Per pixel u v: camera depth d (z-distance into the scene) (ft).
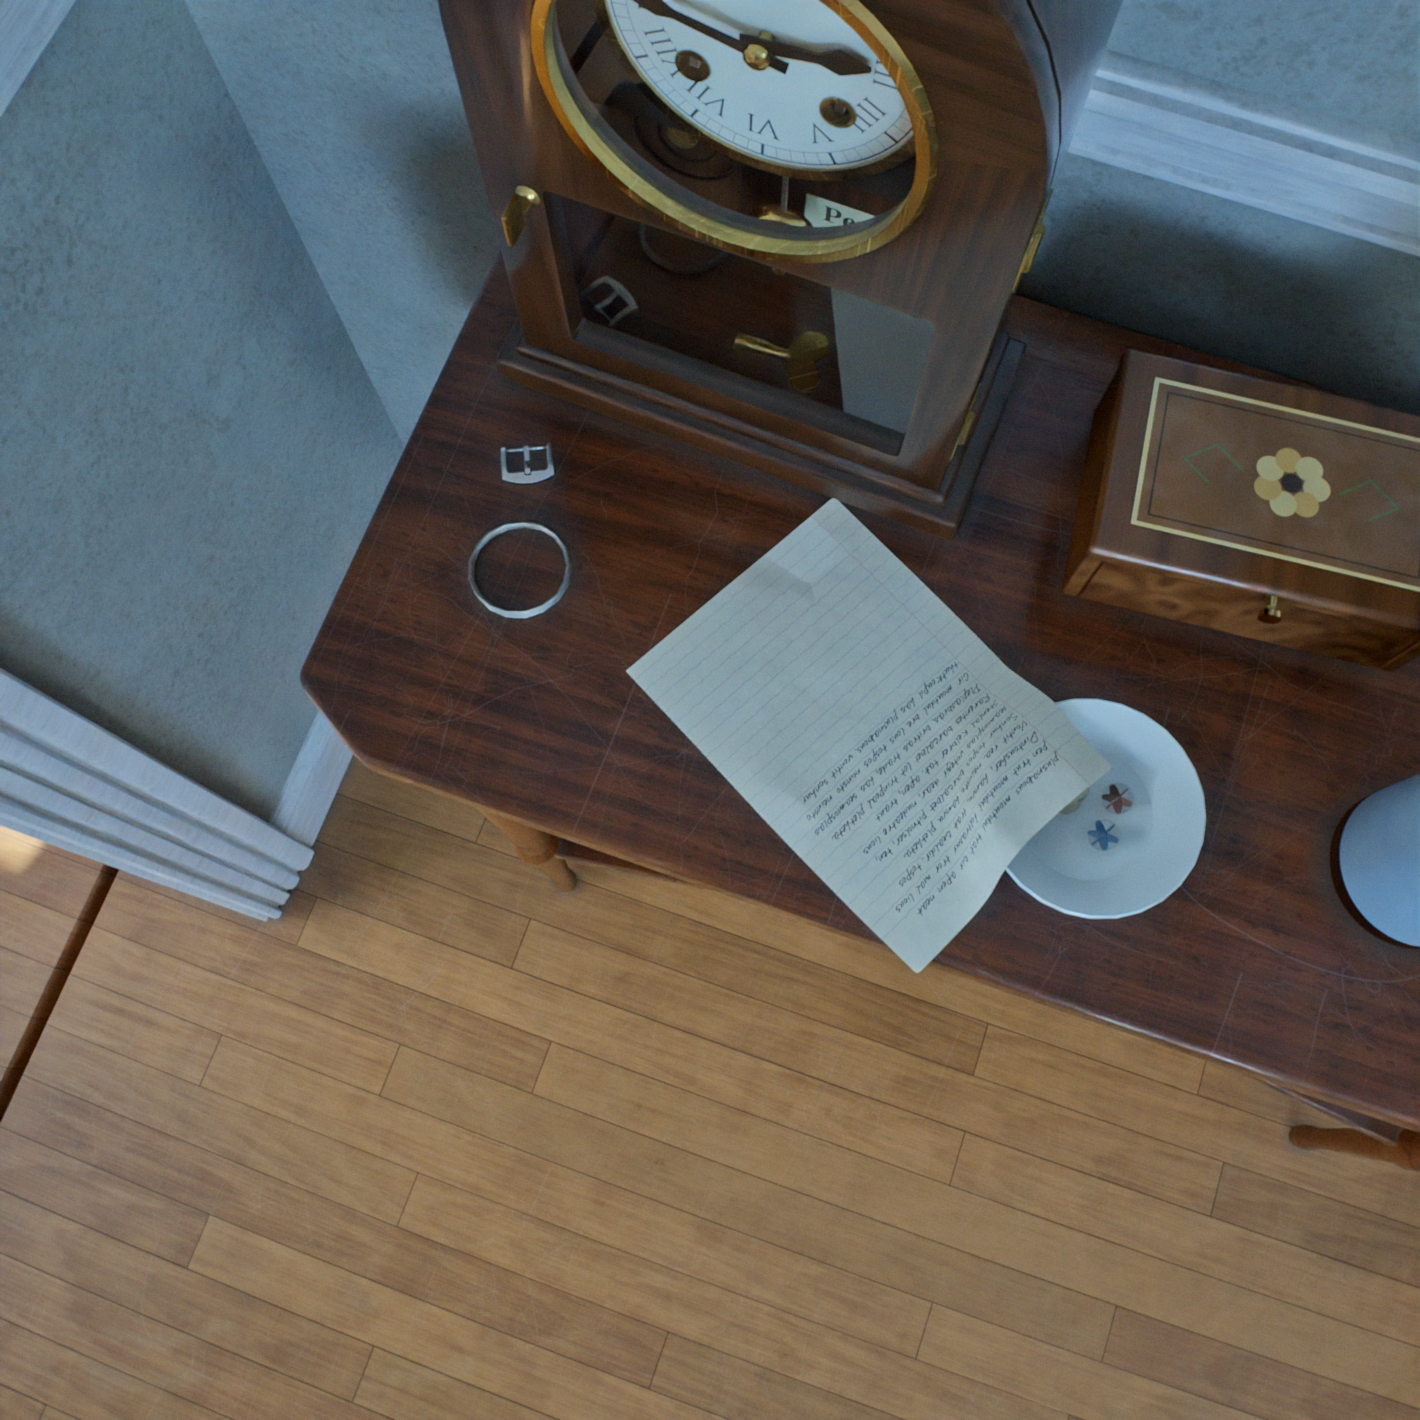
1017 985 2.015
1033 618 2.192
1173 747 2.053
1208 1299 4.145
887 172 1.654
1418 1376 4.061
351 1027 4.441
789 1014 4.438
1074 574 2.087
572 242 2.144
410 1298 4.180
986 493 2.262
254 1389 4.100
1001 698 2.117
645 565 2.229
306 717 4.320
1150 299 2.392
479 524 2.256
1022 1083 4.359
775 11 1.474
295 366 3.470
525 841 3.505
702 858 2.078
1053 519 2.246
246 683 3.807
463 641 2.192
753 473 2.279
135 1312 4.172
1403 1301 4.130
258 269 3.131
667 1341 4.133
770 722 2.142
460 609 2.209
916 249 1.579
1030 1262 4.189
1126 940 2.030
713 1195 4.266
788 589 2.211
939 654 2.173
